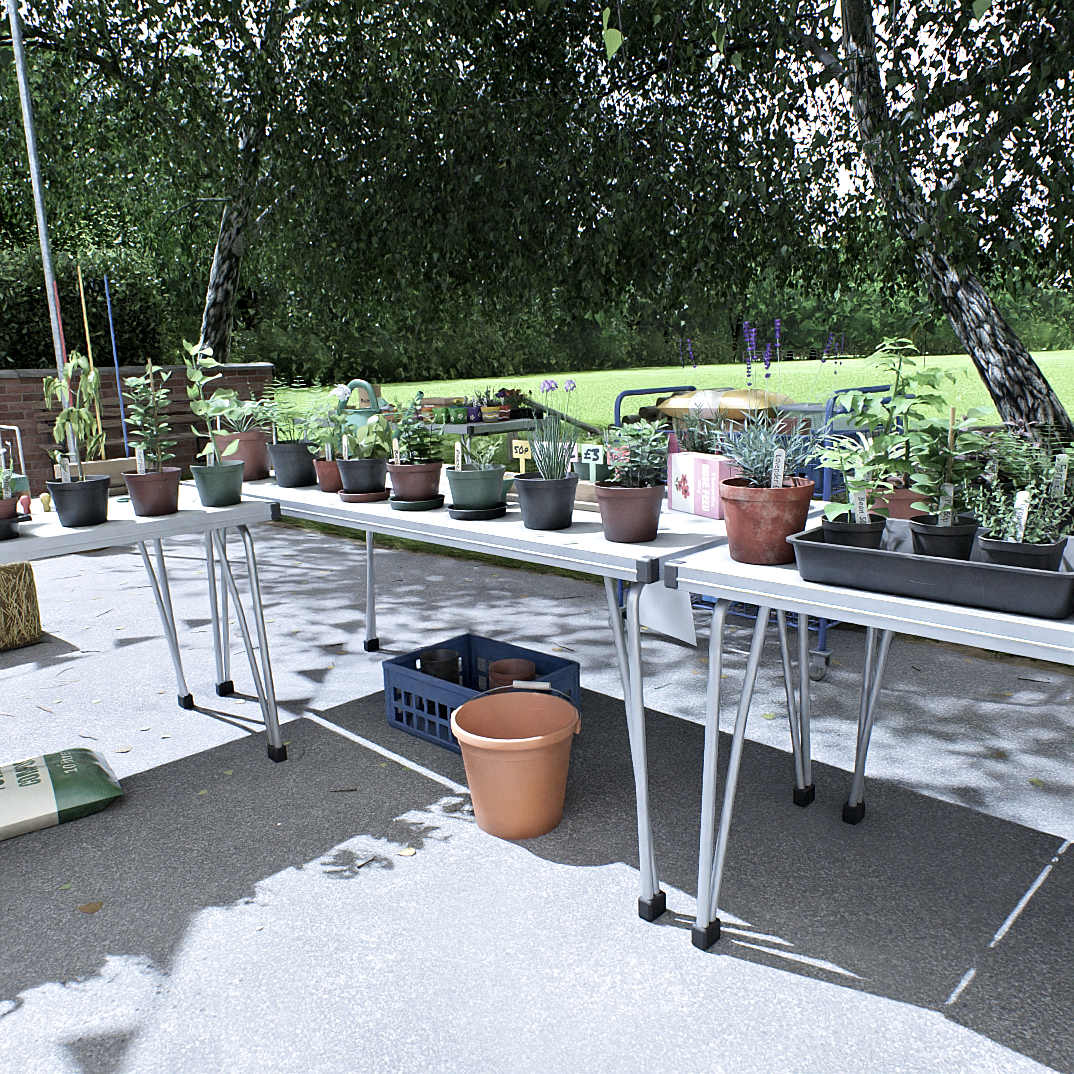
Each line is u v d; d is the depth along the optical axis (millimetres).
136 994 1499
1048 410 4681
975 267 4201
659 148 5609
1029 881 1724
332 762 2353
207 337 9893
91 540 1931
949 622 1126
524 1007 1437
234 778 2281
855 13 5259
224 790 2217
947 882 1731
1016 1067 1283
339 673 3035
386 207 6039
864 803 1968
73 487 1947
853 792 1939
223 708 2757
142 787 2249
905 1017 1386
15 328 7968
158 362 9096
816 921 1627
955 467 1212
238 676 3041
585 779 2207
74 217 10196
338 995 1479
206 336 9897
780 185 4402
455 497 1903
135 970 1559
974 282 4987
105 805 2117
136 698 2869
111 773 2211
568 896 1729
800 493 1361
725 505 1417
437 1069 1317
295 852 1921
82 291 2396
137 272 8631
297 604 3943
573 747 2392
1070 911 1629
